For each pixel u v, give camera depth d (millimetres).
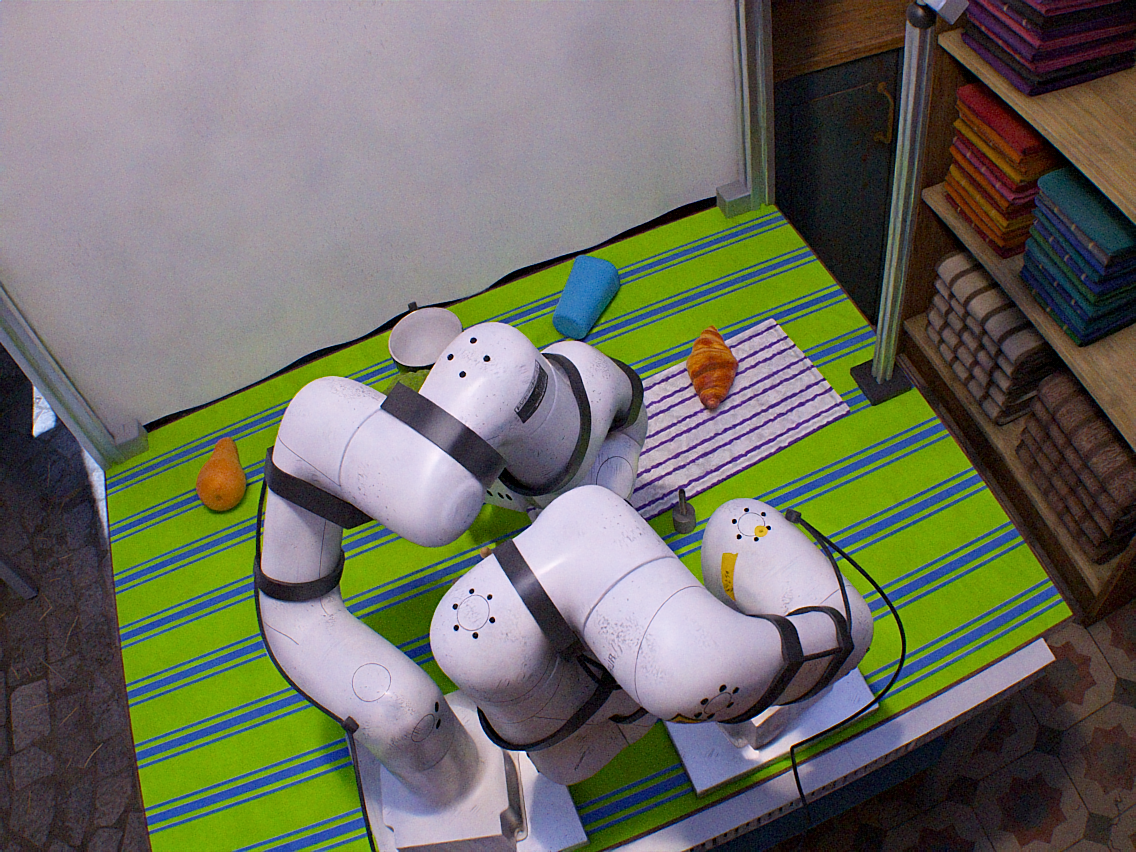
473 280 1378
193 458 1301
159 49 962
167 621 1152
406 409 670
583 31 1147
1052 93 1405
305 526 749
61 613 2148
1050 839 1532
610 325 1323
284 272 1260
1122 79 1412
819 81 1618
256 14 977
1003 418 1900
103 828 1811
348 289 1313
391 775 905
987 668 971
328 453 683
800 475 1142
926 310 2129
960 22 1530
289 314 1315
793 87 1610
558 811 935
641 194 1389
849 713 947
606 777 967
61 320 1169
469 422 657
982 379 1905
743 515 777
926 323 2109
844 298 1292
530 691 640
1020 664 962
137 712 1081
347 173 1190
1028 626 982
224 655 1113
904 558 1057
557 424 731
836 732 950
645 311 1329
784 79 1574
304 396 707
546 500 898
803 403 1196
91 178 1036
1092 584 1686
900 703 961
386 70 1091
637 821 935
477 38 1110
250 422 1322
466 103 1173
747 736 933
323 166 1162
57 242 1085
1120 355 1522
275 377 1365
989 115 1535
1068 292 1497
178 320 1235
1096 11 1299
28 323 1114
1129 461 1561
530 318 1353
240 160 1110
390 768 802
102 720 1963
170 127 1036
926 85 842
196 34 968
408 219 1272
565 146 1270
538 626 611
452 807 877
